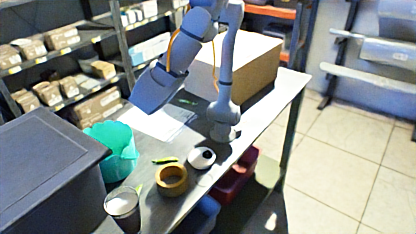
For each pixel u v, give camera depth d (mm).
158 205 780
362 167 1993
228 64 864
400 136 2245
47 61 2207
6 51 1632
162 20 3051
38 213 549
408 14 1927
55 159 609
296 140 2272
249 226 1658
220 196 1469
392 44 2092
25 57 1722
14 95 1846
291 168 2023
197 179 853
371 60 2236
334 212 1704
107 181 849
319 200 1783
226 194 1428
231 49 845
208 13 571
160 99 598
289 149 1600
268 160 1783
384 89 2430
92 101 2194
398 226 1604
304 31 2641
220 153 943
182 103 1212
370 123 2403
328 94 2733
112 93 2335
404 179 1883
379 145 2171
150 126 1085
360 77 2309
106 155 627
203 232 1305
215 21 584
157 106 599
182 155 944
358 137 2262
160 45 2583
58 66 2295
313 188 1864
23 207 509
